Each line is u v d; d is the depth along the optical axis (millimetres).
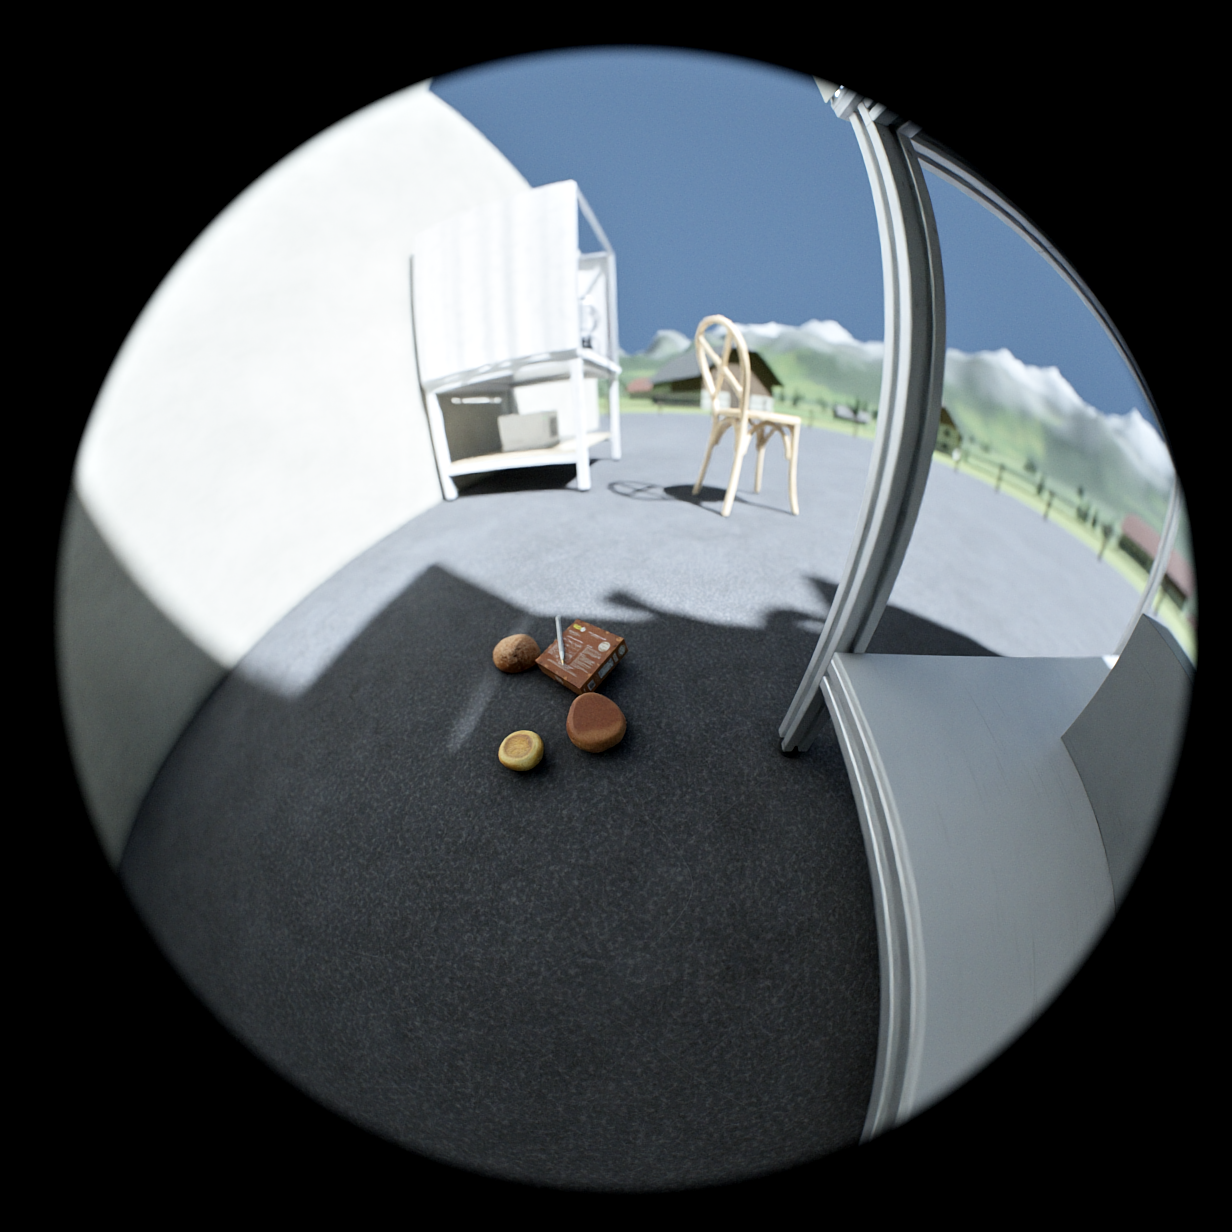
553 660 620
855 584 293
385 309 970
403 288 1003
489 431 2388
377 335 1009
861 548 286
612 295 1800
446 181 670
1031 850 92
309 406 806
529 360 1341
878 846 189
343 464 1099
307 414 811
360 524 1285
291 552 903
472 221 785
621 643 616
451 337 1248
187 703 414
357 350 934
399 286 969
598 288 1785
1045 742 165
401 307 1067
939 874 126
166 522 305
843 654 329
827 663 350
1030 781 143
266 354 481
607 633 638
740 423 1188
